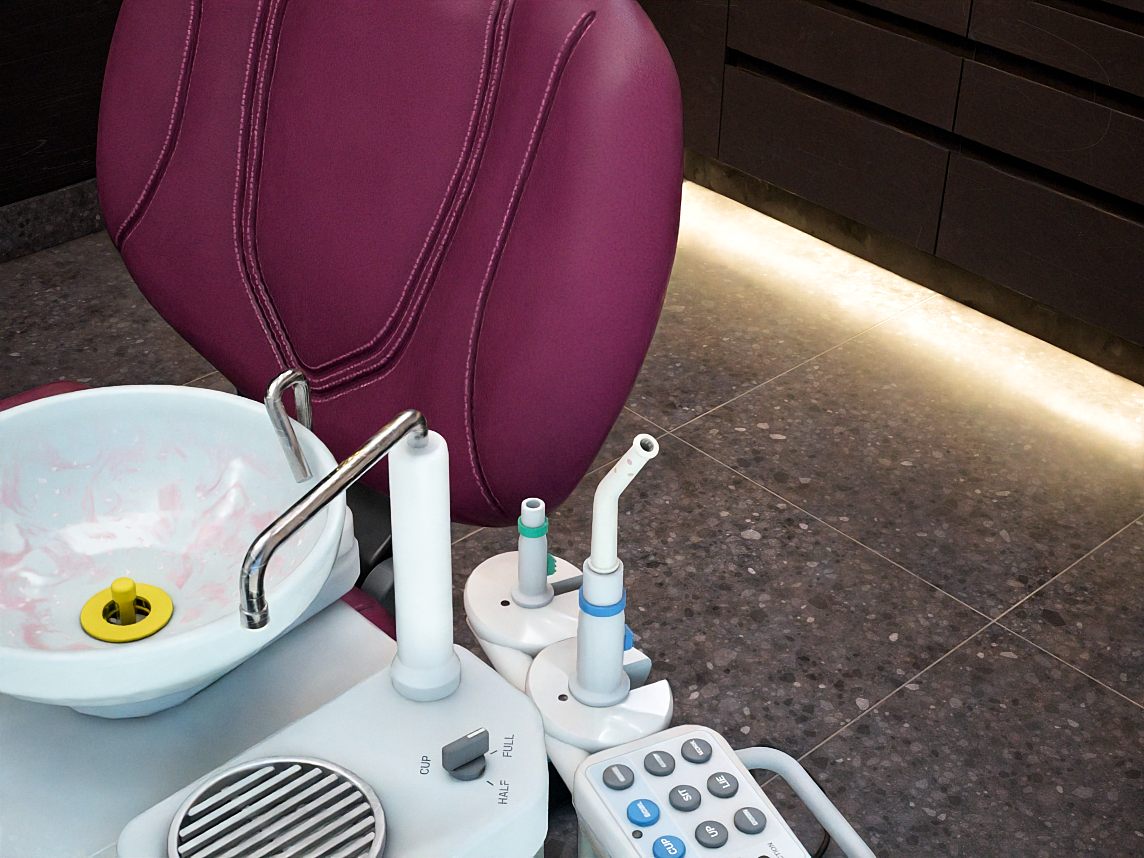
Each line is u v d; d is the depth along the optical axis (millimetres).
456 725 826
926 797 2031
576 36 1215
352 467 726
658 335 2913
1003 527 2479
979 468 2602
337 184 1416
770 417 2708
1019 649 2256
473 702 840
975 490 2554
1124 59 2548
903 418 2713
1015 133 2737
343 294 1418
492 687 849
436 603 814
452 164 1333
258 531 929
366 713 832
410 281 1373
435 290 1344
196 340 1580
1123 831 1992
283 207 1465
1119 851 1967
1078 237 2720
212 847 754
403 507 784
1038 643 2267
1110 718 2150
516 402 1241
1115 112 2591
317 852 753
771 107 3102
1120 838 1983
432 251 1354
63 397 943
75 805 835
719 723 2129
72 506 944
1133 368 2806
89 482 951
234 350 1541
